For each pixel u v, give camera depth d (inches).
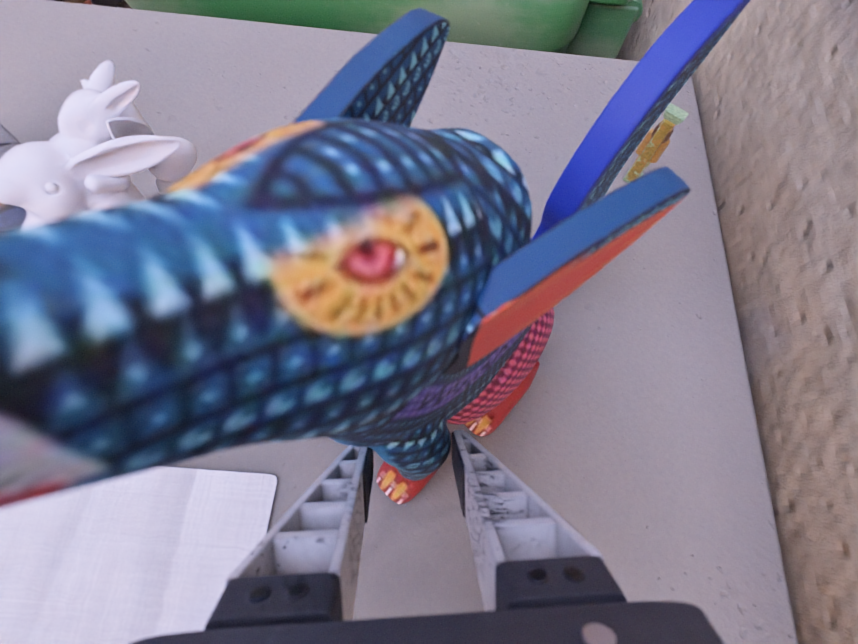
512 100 16.34
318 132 2.81
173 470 11.18
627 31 20.21
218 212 2.23
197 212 2.19
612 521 11.37
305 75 16.26
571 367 12.79
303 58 16.55
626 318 13.43
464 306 3.21
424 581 10.68
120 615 10.04
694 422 12.40
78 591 10.17
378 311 2.58
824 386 10.81
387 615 10.39
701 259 14.31
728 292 13.93
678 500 11.64
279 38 16.86
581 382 12.64
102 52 16.15
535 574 4.11
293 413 2.63
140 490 10.98
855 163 10.43
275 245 2.26
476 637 3.28
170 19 16.92
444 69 16.72
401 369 2.98
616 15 19.57
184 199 2.25
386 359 2.80
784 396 11.92
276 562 4.89
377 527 11.05
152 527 10.71
